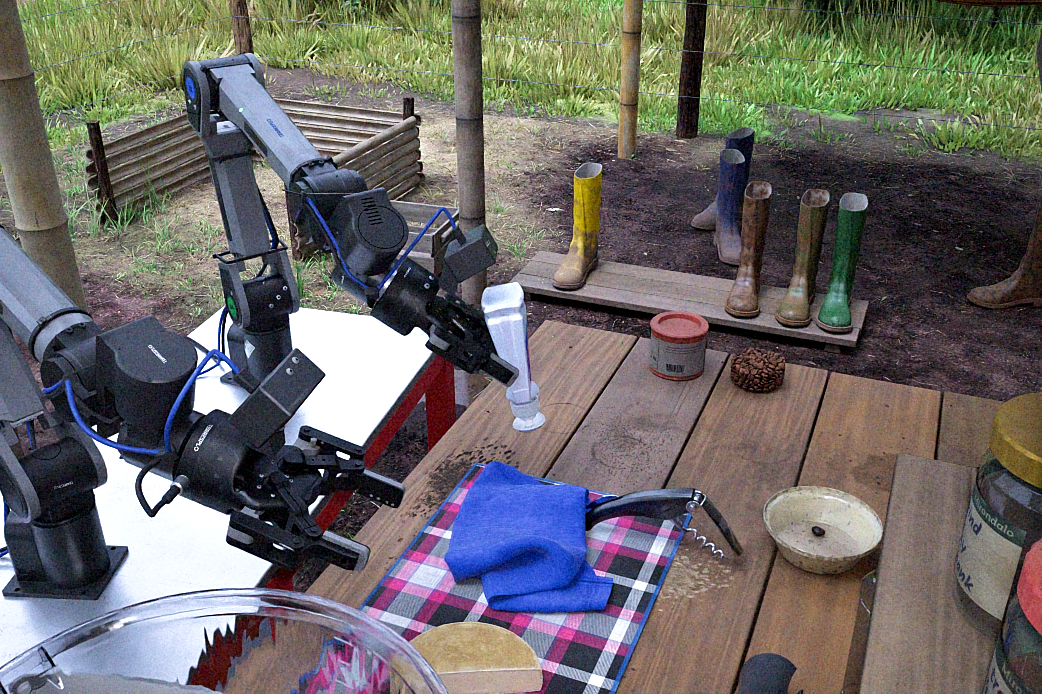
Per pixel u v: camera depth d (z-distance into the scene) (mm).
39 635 987
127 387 760
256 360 1382
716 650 988
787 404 1393
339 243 1054
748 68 6757
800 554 1060
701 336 1428
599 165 3583
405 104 4521
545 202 4495
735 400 1403
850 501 1141
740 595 1057
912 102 5964
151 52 7133
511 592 1036
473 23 3143
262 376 1392
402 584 1071
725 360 1509
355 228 1011
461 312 1126
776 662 900
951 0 4244
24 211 2036
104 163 4146
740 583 1073
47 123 5694
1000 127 5387
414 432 2847
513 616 1028
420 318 1076
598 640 997
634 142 5025
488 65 6444
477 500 1170
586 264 3635
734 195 3886
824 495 1153
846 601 1048
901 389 1427
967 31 7344
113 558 1081
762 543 1131
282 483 795
